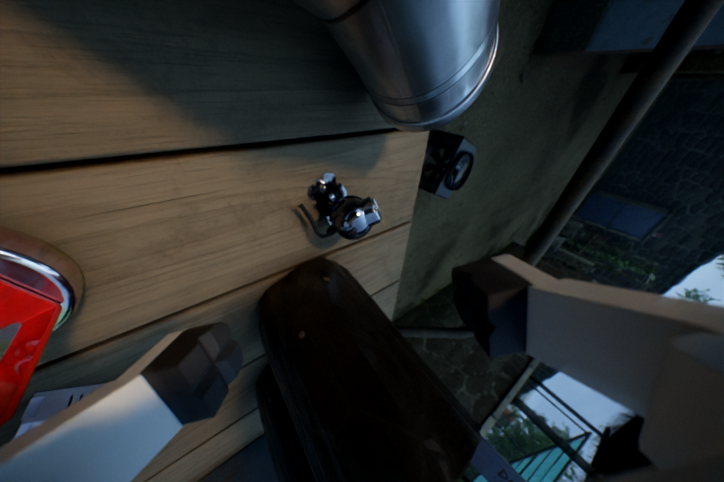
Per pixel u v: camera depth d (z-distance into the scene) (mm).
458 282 58
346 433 130
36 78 94
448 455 115
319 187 202
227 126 141
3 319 112
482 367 2140
